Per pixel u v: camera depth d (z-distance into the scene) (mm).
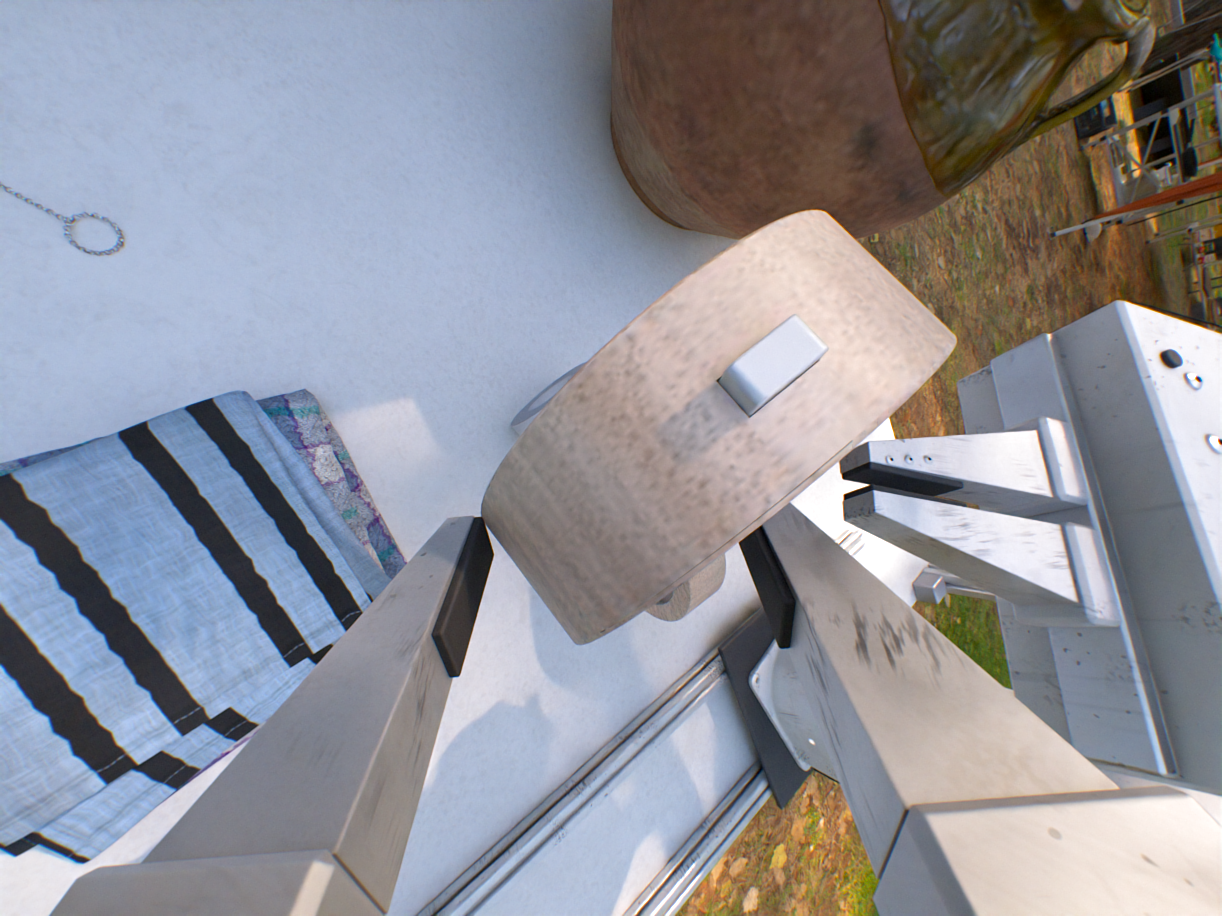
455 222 347
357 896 52
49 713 216
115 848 239
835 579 78
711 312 72
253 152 285
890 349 74
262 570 260
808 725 414
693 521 71
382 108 325
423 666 75
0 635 210
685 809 425
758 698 440
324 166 305
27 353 233
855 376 71
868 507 130
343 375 304
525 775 351
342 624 278
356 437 305
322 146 305
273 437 260
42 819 215
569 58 406
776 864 1657
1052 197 3566
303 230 297
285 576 265
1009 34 225
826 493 558
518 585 356
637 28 286
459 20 357
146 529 237
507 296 365
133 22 260
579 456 77
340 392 302
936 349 78
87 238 246
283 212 292
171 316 262
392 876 61
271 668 259
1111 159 3879
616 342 74
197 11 275
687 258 464
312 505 272
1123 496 140
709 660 439
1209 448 137
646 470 73
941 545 131
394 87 330
